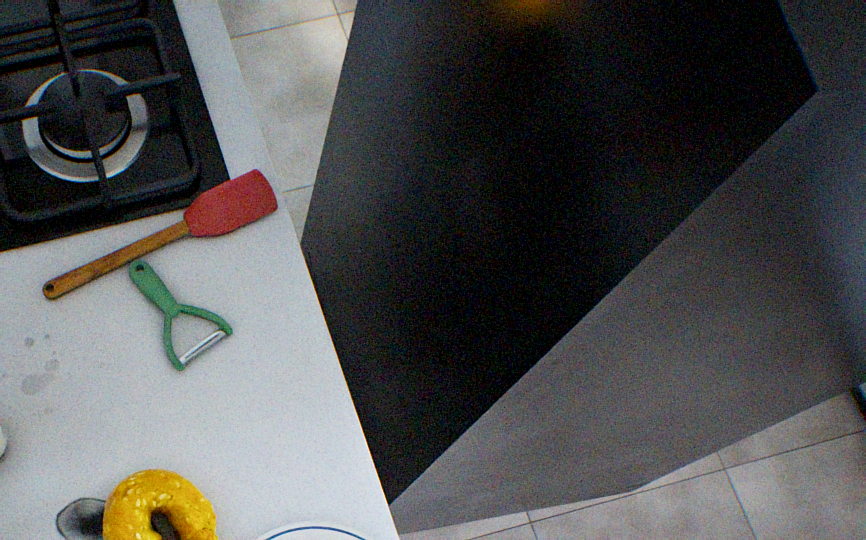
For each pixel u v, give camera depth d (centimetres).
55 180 85.4
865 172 51.1
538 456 116.9
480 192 80.7
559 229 67.7
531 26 66.5
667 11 51.0
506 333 80.6
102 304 82.7
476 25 75.5
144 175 85.6
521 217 73.6
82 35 88.0
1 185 83.3
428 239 96.2
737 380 95.9
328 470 78.6
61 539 76.8
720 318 73.1
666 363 83.6
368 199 115.4
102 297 82.8
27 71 88.6
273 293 83.1
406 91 94.8
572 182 64.6
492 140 76.4
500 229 78.0
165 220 85.0
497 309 81.6
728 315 72.7
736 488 172.1
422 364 105.7
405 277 106.2
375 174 110.6
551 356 74.5
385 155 105.5
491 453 109.2
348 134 119.2
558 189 66.8
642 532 169.6
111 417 79.7
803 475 173.0
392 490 129.3
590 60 59.6
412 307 105.6
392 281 111.5
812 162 48.6
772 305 72.3
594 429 106.8
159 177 85.6
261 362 81.3
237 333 82.0
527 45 67.6
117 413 79.8
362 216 119.5
